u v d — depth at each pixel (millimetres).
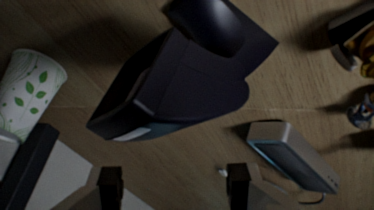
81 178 864
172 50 250
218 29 321
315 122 462
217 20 319
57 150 795
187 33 373
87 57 461
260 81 414
